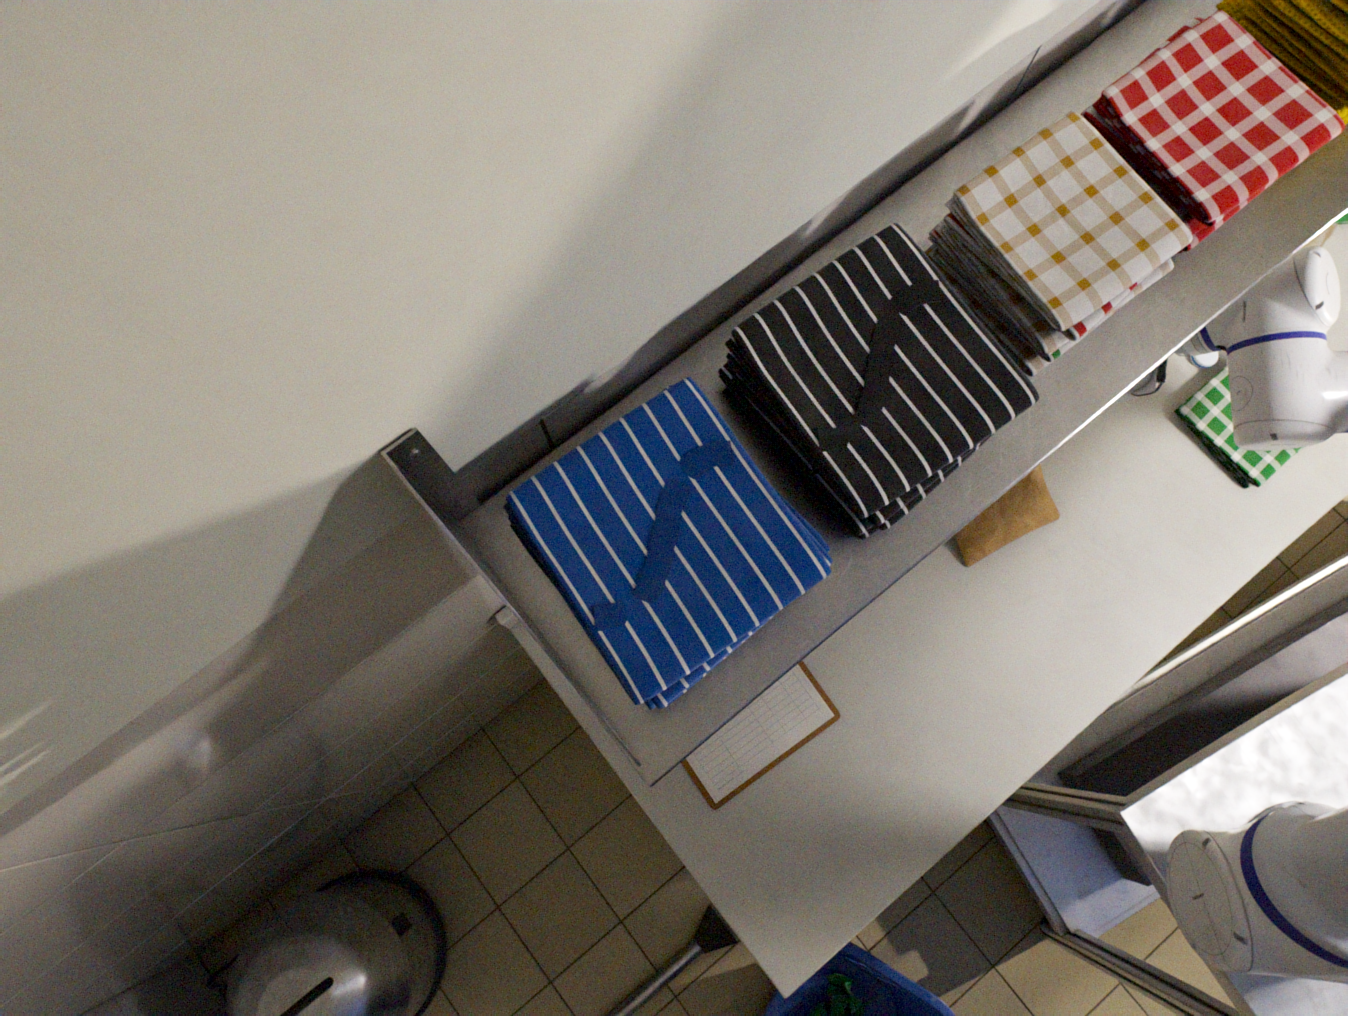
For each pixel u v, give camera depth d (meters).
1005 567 1.362
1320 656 1.987
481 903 2.101
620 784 2.161
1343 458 1.403
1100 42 0.965
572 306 0.649
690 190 0.628
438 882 2.111
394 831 2.136
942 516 0.846
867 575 0.833
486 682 1.705
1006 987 2.063
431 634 1.141
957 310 0.793
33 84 0.284
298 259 0.422
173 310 0.395
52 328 0.360
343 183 0.401
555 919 2.093
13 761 0.651
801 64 0.590
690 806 1.282
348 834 2.141
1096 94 0.951
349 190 0.407
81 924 1.156
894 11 0.617
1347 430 1.118
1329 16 0.867
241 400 0.480
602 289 0.660
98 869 1.008
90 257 0.345
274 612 0.744
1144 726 2.000
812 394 0.778
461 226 0.484
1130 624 1.343
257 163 0.361
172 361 0.421
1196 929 1.154
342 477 0.628
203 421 0.473
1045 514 1.351
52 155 0.304
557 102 0.455
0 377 0.364
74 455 0.429
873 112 0.734
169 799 0.972
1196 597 1.353
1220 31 0.877
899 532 0.843
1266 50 0.872
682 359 0.882
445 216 0.468
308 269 0.432
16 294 0.338
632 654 0.702
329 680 1.008
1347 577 2.130
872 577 0.833
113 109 0.305
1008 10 0.751
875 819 1.279
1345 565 2.147
